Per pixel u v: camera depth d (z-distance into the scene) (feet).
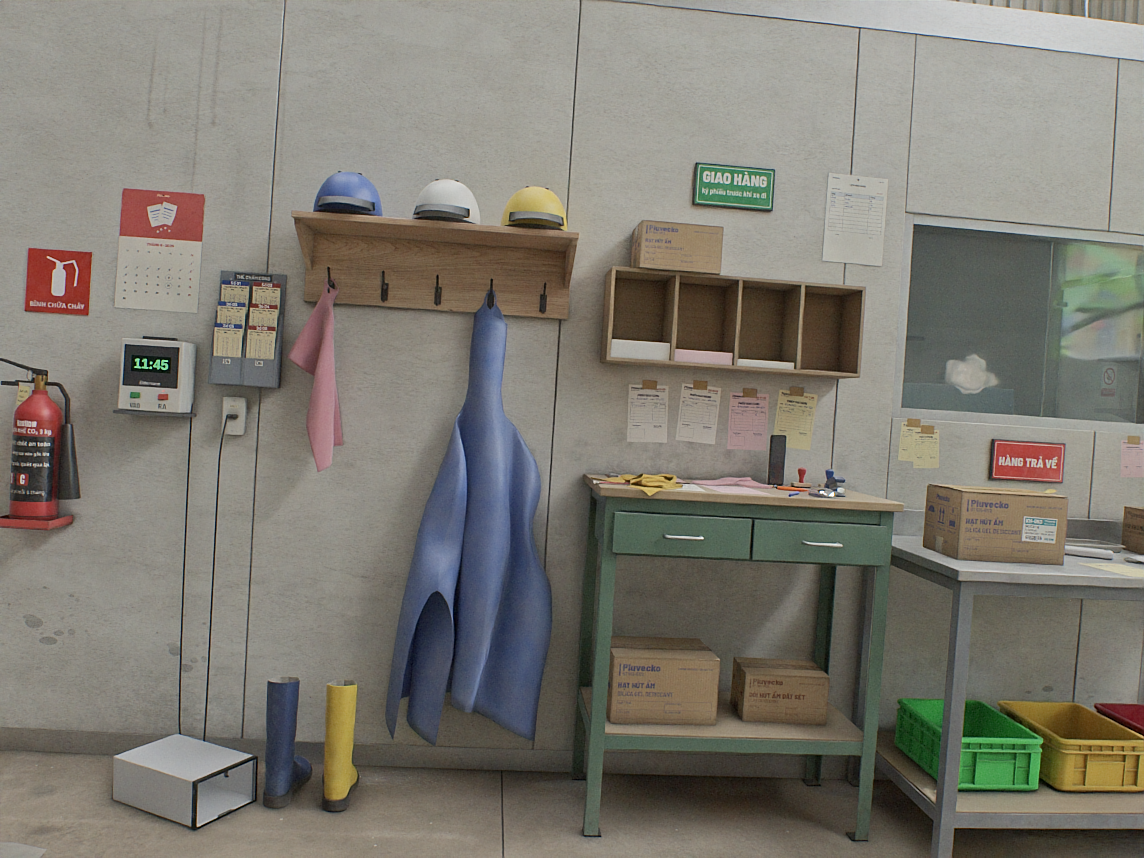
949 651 8.067
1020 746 8.502
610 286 9.287
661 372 9.873
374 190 8.974
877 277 10.045
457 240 9.435
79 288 9.337
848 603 10.112
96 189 9.340
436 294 9.582
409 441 9.670
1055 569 8.215
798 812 9.206
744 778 10.008
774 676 8.956
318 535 9.617
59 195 9.310
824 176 9.967
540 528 9.808
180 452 9.478
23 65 9.246
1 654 9.376
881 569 8.568
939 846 7.998
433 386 9.676
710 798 9.428
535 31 9.670
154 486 9.464
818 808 9.329
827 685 8.974
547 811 8.884
